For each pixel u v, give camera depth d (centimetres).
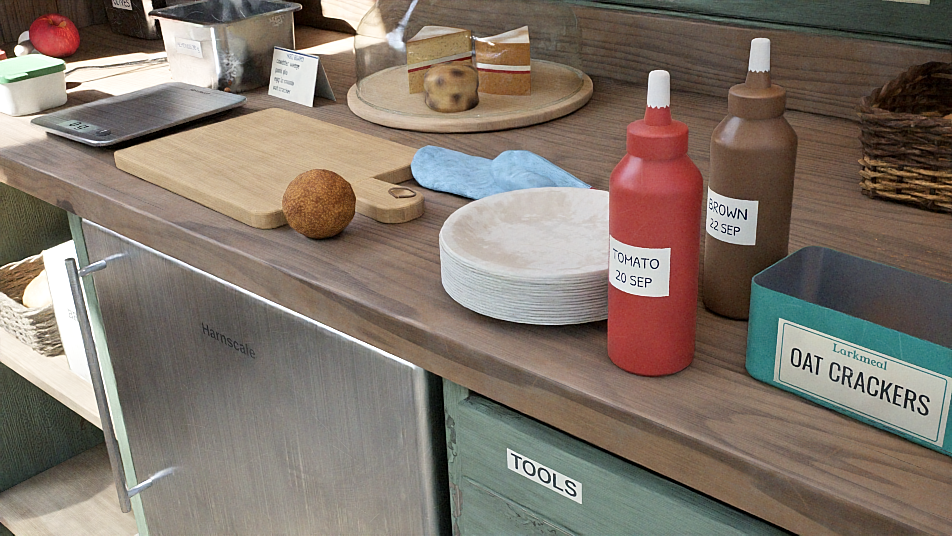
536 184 94.7
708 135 117.2
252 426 107.0
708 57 129.6
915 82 106.1
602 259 79.0
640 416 66.8
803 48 120.9
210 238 96.3
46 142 125.4
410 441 88.7
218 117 132.0
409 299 83.1
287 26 144.2
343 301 84.8
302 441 101.2
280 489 107.6
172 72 147.3
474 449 81.7
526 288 75.0
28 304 166.4
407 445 89.2
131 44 173.1
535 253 80.5
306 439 100.5
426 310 81.2
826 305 73.1
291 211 92.1
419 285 85.3
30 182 118.9
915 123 91.0
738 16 129.9
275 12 140.9
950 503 57.5
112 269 116.8
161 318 112.7
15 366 161.5
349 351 90.3
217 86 140.8
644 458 67.8
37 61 139.8
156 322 113.8
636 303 68.5
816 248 72.0
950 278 82.4
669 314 68.5
